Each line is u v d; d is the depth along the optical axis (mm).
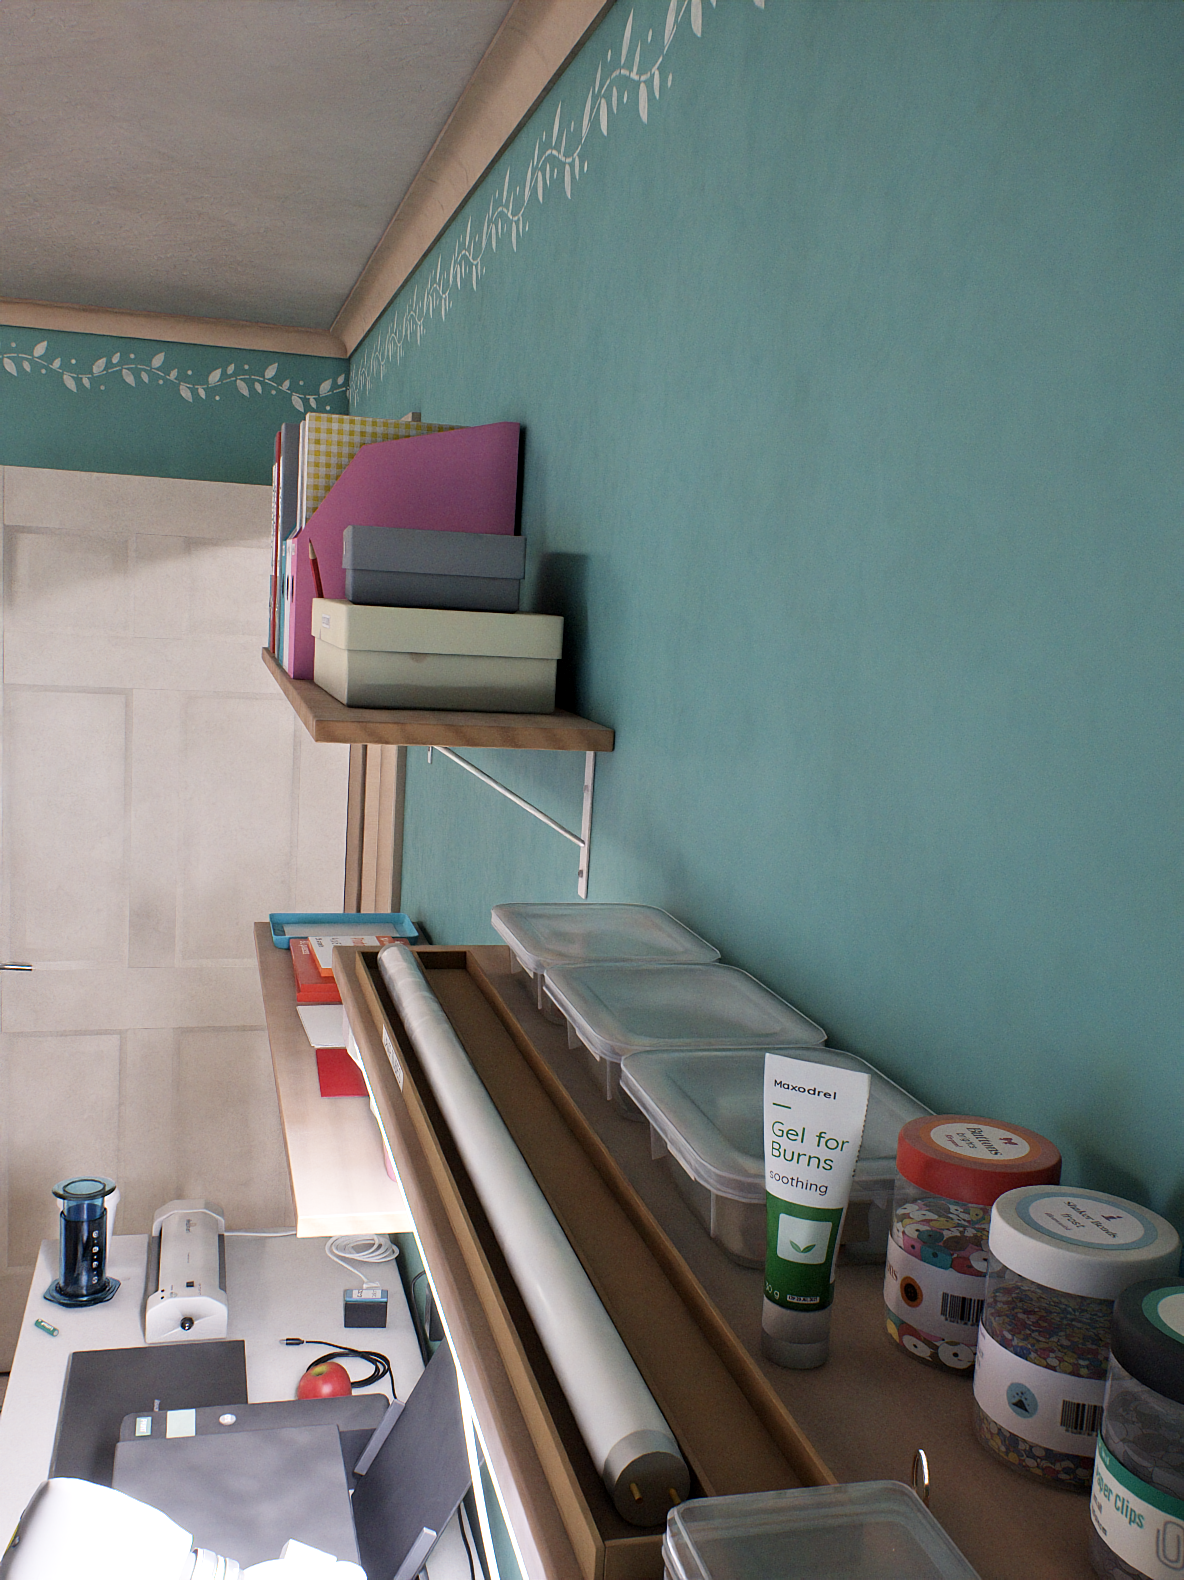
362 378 3319
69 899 3242
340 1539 1456
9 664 3133
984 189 680
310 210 2366
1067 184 615
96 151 2101
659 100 1174
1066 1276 472
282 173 2154
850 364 816
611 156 1310
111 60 1712
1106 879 577
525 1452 484
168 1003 3334
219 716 3272
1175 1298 443
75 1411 1863
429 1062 796
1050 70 630
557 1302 530
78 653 3168
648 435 1182
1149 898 551
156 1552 828
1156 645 550
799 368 886
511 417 1709
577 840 1332
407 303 2608
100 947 3276
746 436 969
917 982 725
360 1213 1265
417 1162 716
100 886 3256
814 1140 542
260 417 3578
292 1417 1680
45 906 3230
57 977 3258
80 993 3277
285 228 2502
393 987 940
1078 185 607
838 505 827
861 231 807
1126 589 569
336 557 1596
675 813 1094
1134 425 567
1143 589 559
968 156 695
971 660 681
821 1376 542
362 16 1528
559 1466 454
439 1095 755
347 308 3181
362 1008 962
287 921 2258
